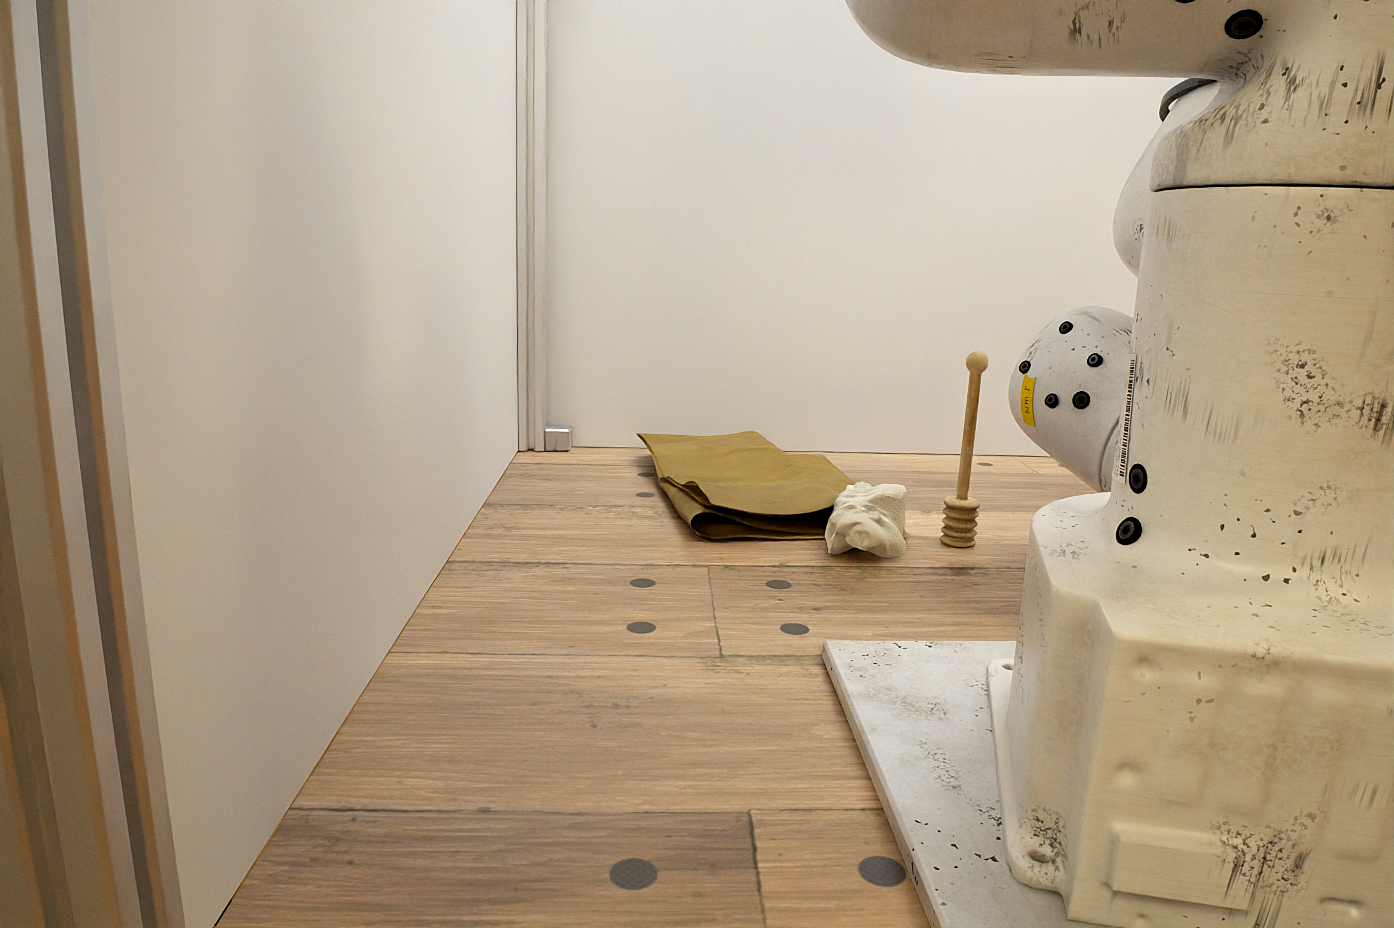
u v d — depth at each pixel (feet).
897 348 2.408
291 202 0.837
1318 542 0.719
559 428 2.357
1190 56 0.748
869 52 2.243
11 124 0.372
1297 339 0.698
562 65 2.211
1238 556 0.745
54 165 0.413
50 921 0.462
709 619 1.340
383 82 1.109
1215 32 0.716
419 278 1.313
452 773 0.929
